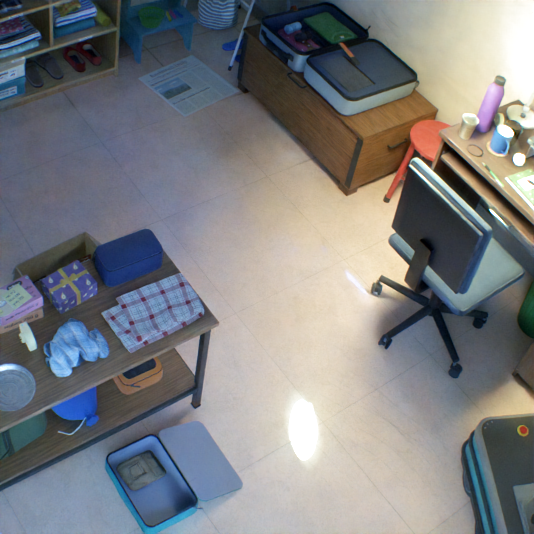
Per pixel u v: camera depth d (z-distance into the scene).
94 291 2.604
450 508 2.910
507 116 3.302
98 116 4.041
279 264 3.574
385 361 3.318
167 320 2.567
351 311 3.463
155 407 2.847
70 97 4.112
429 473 2.999
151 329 2.535
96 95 4.150
